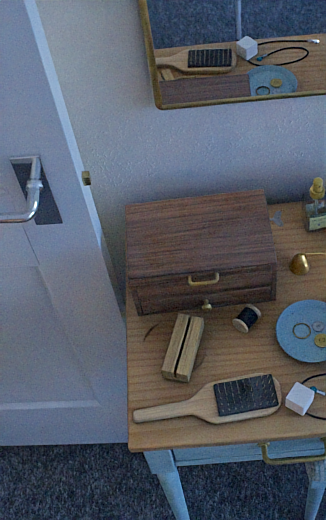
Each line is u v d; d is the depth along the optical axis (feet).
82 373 5.127
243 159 4.067
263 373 3.642
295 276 3.971
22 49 2.744
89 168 4.080
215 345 3.796
